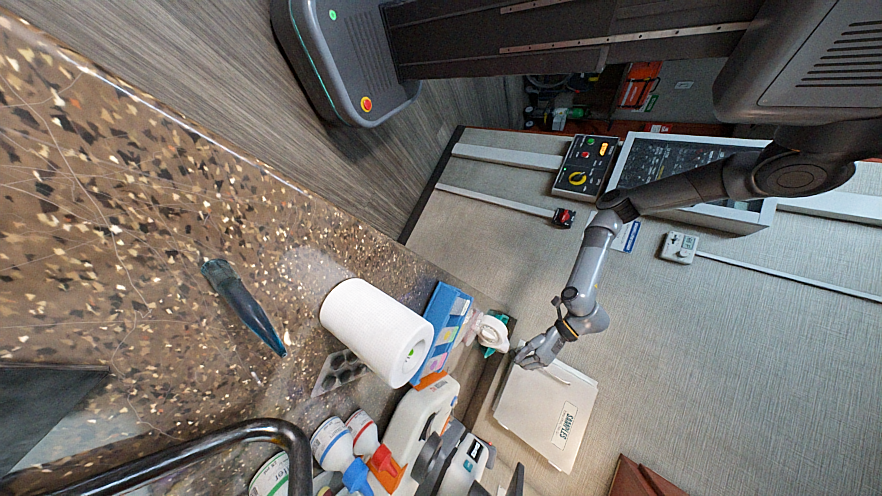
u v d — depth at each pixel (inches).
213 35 24.91
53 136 2.51
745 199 17.76
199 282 3.97
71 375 3.04
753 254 34.74
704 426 31.12
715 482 29.25
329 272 6.18
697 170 19.62
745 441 29.38
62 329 2.97
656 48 19.01
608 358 37.47
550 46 22.46
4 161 2.34
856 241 31.17
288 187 4.64
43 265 2.71
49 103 2.43
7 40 2.18
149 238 3.33
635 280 39.46
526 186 53.56
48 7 17.74
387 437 12.14
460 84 64.04
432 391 14.14
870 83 11.26
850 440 26.48
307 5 23.37
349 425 9.16
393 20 29.58
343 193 44.73
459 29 26.02
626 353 36.78
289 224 4.90
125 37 20.76
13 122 2.32
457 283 15.00
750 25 14.75
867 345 28.13
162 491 4.58
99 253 3.01
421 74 32.62
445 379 16.76
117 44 20.55
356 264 6.91
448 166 65.39
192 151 3.39
